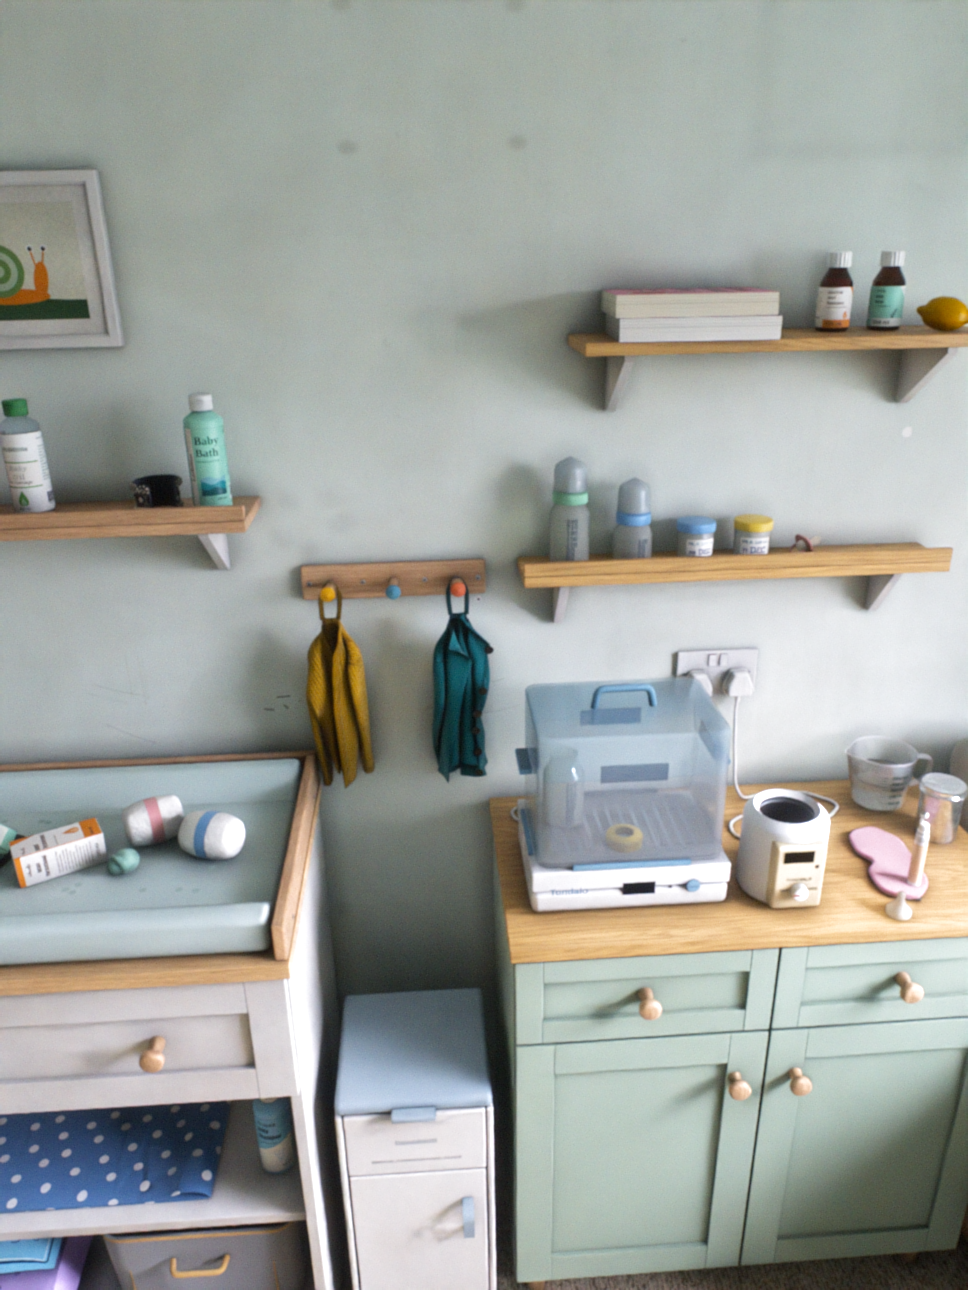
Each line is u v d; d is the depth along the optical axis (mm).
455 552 1624
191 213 1401
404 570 1614
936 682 1778
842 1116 1590
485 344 1497
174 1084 1370
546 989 1446
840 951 1444
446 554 1624
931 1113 1600
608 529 1625
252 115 1358
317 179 1394
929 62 1385
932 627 1734
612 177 1418
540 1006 1448
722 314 1330
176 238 1412
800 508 1632
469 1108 1518
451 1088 1523
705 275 1479
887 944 1444
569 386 1530
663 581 1545
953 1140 1617
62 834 1449
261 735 1733
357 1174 1552
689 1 1338
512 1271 1811
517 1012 1449
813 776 1840
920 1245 1717
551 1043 1483
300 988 1442
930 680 1776
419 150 1388
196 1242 1584
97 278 1412
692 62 1367
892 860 1565
